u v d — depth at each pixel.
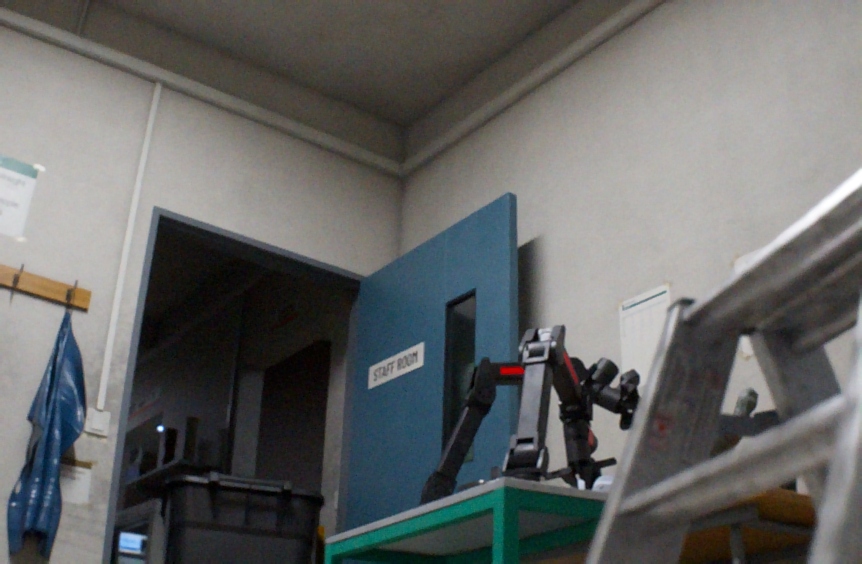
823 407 0.663
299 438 5.915
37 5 3.526
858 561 0.551
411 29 3.865
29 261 3.210
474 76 4.140
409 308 3.688
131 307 3.402
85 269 3.335
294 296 5.033
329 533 4.102
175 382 6.204
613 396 2.343
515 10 3.732
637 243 3.042
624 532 0.942
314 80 4.199
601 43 3.470
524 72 3.838
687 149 2.962
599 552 0.928
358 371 3.876
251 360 5.305
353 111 4.366
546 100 3.661
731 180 2.774
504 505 1.597
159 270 6.036
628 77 3.292
